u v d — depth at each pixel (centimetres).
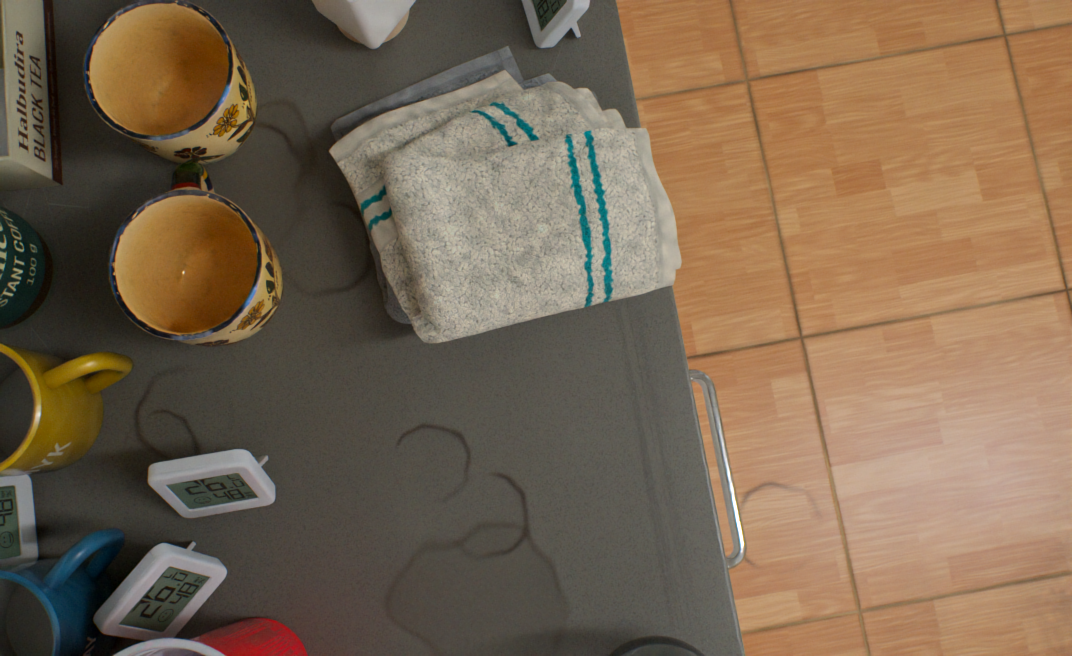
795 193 156.2
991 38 159.0
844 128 157.4
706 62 158.7
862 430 151.9
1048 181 156.3
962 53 158.7
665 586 66.3
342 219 69.2
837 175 156.5
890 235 155.4
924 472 151.2
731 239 155.4
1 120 65.0
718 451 76.8
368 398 67.8
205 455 61.5
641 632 66.0
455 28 70.8
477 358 68.1
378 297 68.6
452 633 66.0
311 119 70.1
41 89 68.0
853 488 150.9
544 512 66.9
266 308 63.9
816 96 158.0
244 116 65.8
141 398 67.9
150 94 69.2
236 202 69.4
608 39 70.7
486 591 66.3
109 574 66.5
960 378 152.8
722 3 159.8
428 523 66.8
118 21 62.9
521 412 67.7
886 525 150.3
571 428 67.5
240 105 64.5
